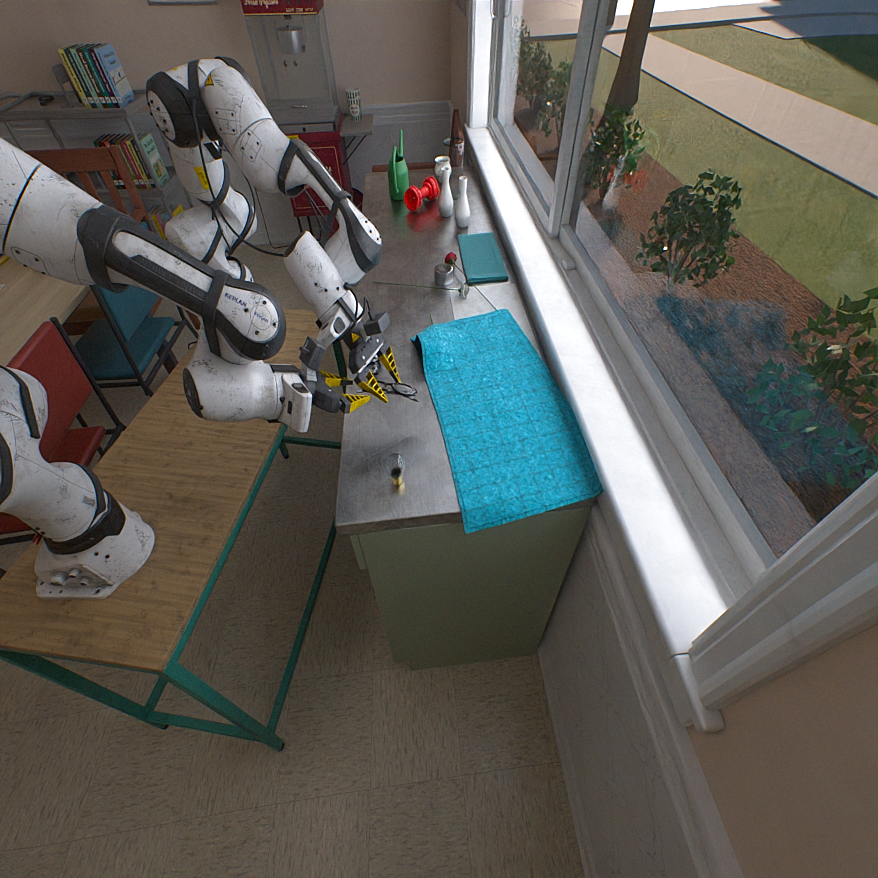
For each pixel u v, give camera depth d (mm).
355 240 831
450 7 2690
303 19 2447
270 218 3403
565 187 1286
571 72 1132
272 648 1533
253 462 1075
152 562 910
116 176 2771
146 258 525
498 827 1217
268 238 3499
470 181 1924
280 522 1859
